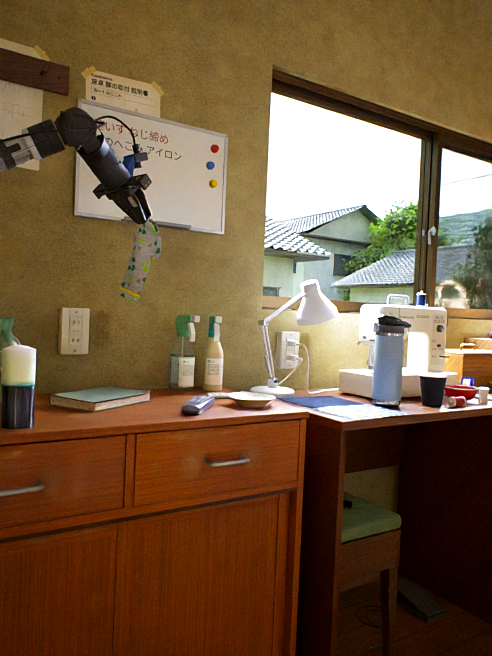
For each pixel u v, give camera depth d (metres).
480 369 1.969
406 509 2.050
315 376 1.891
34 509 0.974
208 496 1.169
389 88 2.025
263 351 1.767
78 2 1.403
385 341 1.510
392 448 2.032
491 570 1.757
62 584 1.018
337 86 1.888
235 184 1.682
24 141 0.978
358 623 1.727
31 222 1.365
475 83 2.300
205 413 1.210
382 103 2.014
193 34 1.583
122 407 1.239
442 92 2.188
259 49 1.708
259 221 1.737
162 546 1.148
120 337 1.504
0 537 0.945
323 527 1.359
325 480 1.356
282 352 1.773
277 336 1.790
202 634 1.210
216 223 1.641
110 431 1.037
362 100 1.983
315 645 1.373
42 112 1.368
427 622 1.740
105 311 1.477
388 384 1.509
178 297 1.594
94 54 1.431
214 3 1.616
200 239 1.625
